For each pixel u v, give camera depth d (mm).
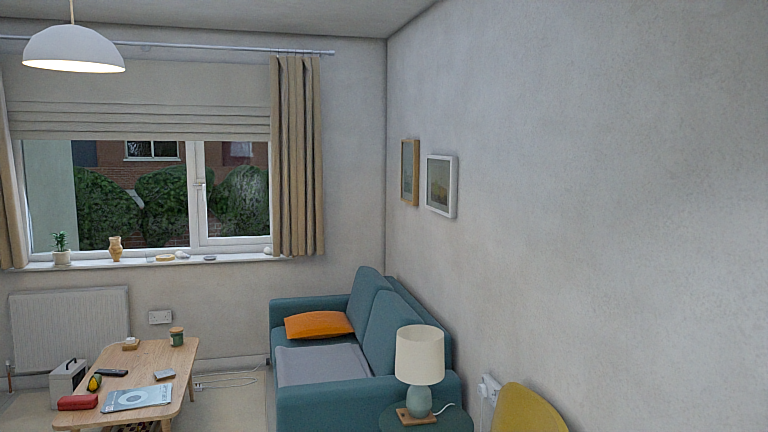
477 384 2392
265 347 3967
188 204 3842
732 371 1096
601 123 1487
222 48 3465
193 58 3562
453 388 2472
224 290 3834
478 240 2339
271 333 3517
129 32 3450
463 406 2567
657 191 1286
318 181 3717
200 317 3821
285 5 2905
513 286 2027
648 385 1334
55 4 2944
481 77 2264
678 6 1209
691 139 1182
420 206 3161
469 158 2414
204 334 3846
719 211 1116
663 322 1279
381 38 3841
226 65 3573
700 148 1159
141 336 3743
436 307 2922
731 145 1084
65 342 3544
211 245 3935
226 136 3661
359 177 3950
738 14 1062
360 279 3483
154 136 3553
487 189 2234
